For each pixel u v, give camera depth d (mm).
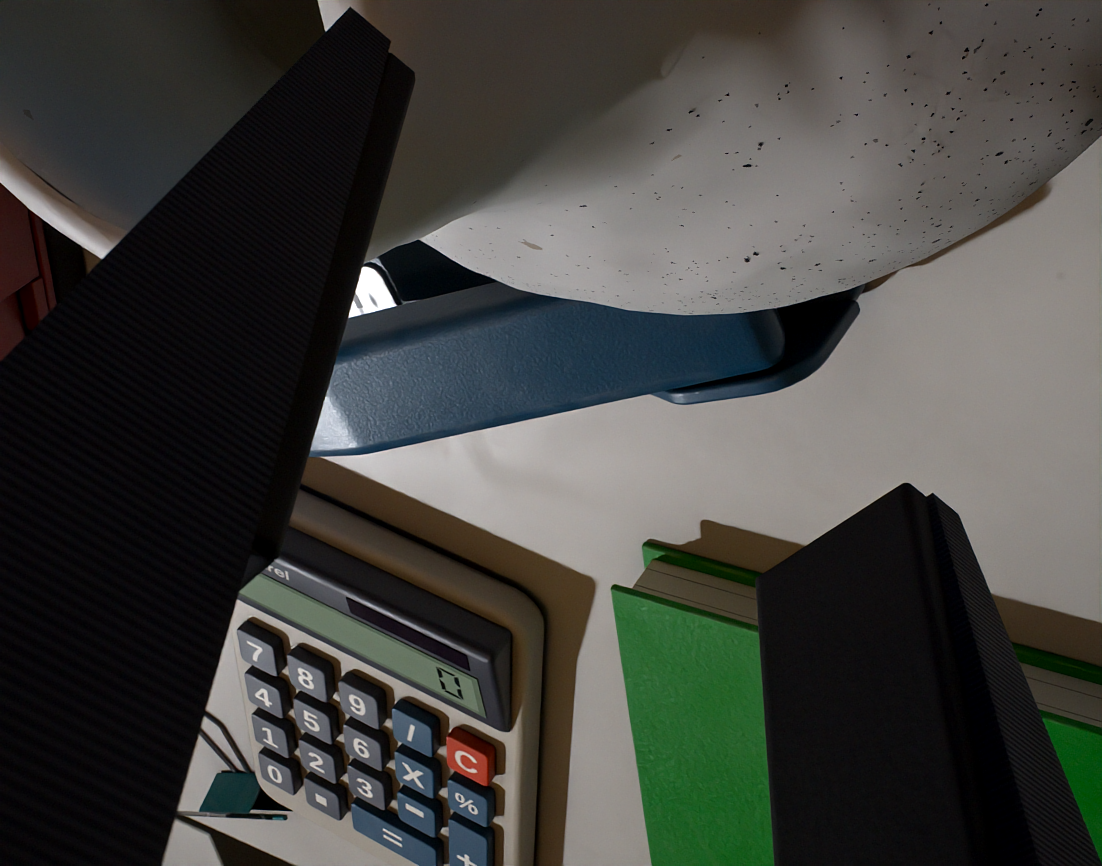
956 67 142
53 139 135
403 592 379
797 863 72
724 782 352
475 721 405
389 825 459
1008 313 257
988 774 68
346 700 427
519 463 351
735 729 338
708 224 163
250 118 53
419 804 441
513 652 376
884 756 71
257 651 437
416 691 412
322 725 444
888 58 140
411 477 376
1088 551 278
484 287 271
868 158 150
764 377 250
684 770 358
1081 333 252
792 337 258
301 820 533
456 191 120
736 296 181
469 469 362
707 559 334
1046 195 240
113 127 142
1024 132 151
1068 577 284
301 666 429
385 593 378
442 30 105
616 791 413
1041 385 262
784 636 82
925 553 78
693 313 193
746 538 325
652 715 351
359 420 286
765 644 83
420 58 105
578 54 120
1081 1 139
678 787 363
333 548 390
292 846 551
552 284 191
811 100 143
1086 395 258
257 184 51
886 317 271
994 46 141
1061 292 249
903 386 278
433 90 108
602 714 394
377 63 64
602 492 341
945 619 75
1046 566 285
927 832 66
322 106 58
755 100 141
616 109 135
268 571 399
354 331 282
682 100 139
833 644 79
